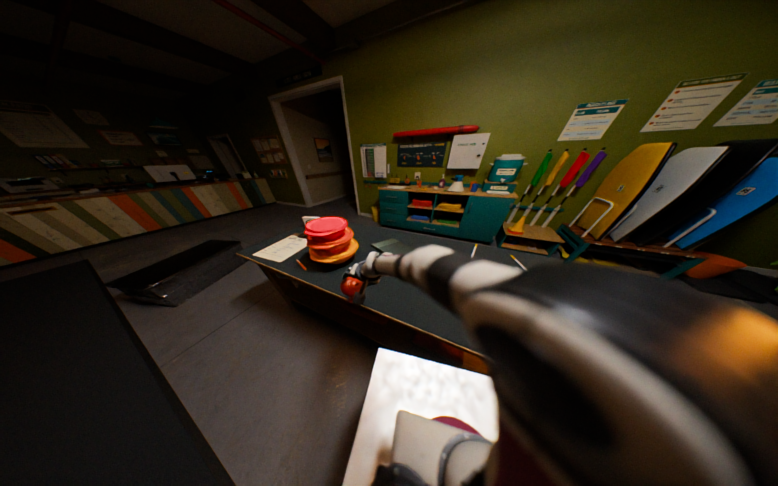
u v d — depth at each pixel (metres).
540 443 0.071
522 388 0.060
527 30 1.355
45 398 0.856
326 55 2.064
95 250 2.323
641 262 1.776
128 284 1.246
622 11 1.151
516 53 1.443
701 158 1.141
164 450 0.692
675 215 1.270
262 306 1.364
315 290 1.238
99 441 0.719
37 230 2.044
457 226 2.200
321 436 0.719
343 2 1.568
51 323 1.262
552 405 0.051
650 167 1.201
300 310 1.319
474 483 0.155
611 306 0.050
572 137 1.582
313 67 2.195
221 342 1.102
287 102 3.016
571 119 1.522
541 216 2.071
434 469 0.217
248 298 1.447
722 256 1.506
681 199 1.181
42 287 1.638
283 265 0.822
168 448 0.697
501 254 0.865
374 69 1.938
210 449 0.692
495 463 0.119
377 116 2.217
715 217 1.252
